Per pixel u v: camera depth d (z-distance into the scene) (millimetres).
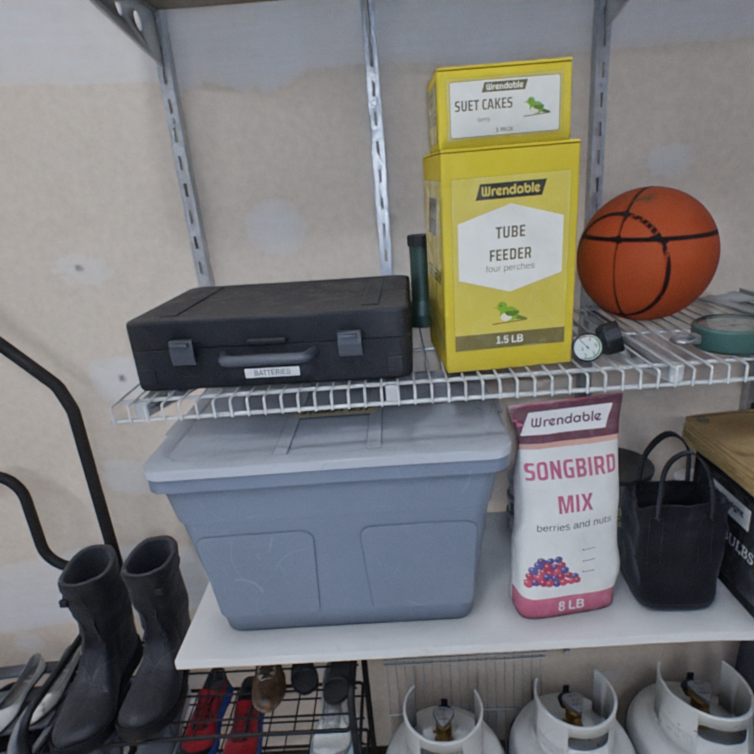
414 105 1110
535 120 785
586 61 1083
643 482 1088
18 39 1081
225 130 1128
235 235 1196
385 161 1145
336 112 1115
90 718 1173
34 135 1134
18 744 1161
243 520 952
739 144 1131
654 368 835
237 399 1176
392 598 1038
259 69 1091
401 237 1194
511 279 831
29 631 1560
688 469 1072
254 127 1125
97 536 1454
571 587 1029
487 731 1440
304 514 948
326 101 1109
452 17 1059
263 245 1202
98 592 1215
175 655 1270
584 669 1596
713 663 1585
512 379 1302
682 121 1117
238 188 1164
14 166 1153
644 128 1122
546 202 798
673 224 927
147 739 1167
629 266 954
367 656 1018
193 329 856
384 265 1185
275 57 1084
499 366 876
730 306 1095
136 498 1415
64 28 1073
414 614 1060
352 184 1160
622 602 1077
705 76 1091
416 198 1168
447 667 1596
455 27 1065
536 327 858
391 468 896
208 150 1140
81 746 1143
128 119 1122
